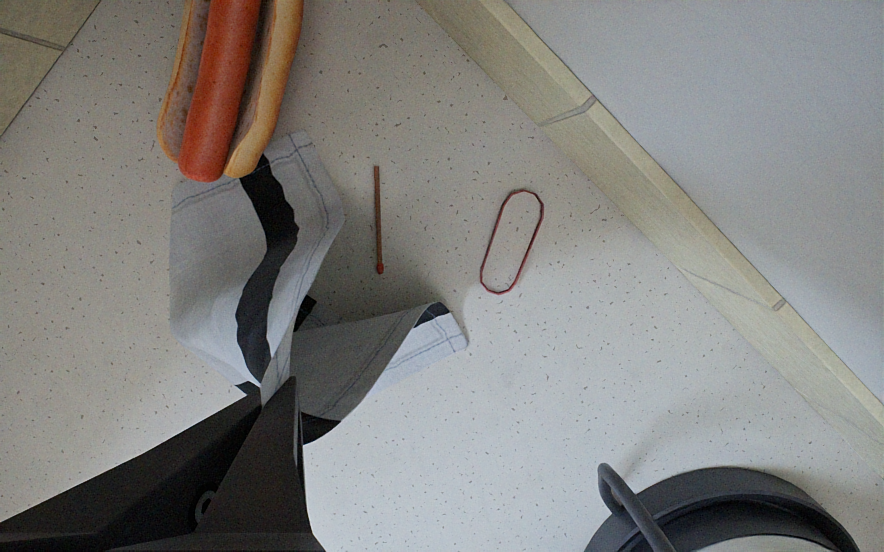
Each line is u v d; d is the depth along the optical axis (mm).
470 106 248
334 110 247
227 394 279
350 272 265
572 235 263
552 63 165
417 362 276
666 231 217
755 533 258
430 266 265
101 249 259
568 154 247
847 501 304
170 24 236
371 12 237
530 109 231
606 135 172
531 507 300
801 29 75
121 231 258
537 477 295
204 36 217
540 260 266
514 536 304
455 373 279
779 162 110
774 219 136
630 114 156
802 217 123
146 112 245
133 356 273
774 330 210
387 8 237
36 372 274
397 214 259
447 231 261
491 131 251
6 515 293
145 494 75
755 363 282
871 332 147
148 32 237
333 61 242
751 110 102
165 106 211
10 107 236
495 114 249
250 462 83
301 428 118
